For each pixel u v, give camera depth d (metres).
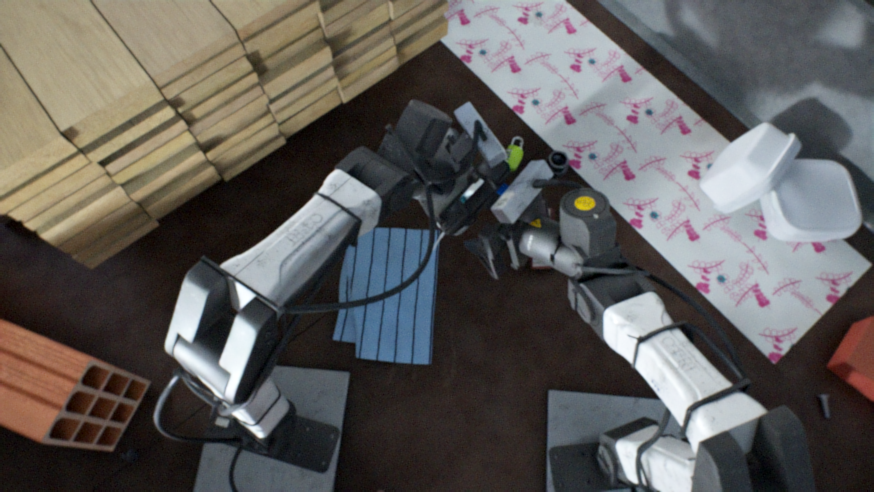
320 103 1.067
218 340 0.582
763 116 1.176
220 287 0.563
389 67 1.106
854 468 0.941
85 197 0.866
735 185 1.014
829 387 0.989
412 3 1.033
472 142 0.785
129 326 1.013
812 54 1.018
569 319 1.027
